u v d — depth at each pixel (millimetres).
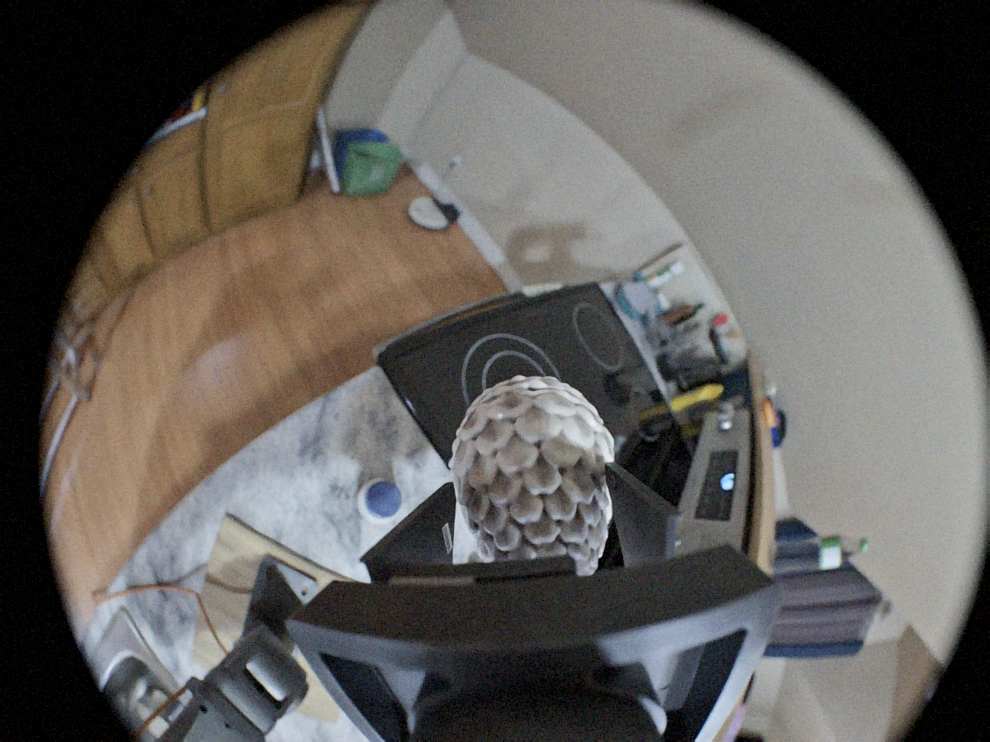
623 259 1307
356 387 350
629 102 524
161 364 546
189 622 141
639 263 1266
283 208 958
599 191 1121
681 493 593
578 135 930
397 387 381
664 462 752
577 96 673
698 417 981
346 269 1208
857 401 520
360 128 983
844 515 749
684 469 663
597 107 674
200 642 138
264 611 202
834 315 477
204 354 715
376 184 1281
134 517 387
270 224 914
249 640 125
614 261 1346
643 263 1253
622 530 113
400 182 1516
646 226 1111
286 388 972
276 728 159
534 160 1168
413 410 387
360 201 1297
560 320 633
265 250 910
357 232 1268
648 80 346
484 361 478
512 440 132
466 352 461
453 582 61
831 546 309
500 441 133
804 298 581
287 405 968
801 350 741
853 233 218
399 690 57
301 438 295
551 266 1602
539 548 115
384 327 1301
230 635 171
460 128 1185
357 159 974
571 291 692
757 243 640
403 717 59
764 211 496
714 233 825
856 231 203
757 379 917
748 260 750
